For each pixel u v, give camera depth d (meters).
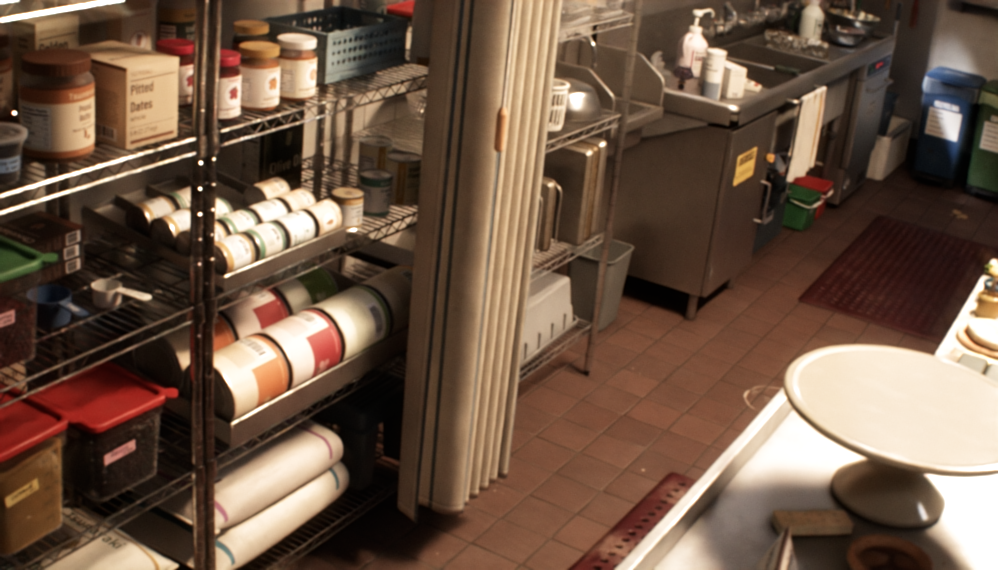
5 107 2.151
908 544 0.982
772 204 5.688
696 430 4.025
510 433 3.248
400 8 3.350
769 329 4.856
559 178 3.867
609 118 3.883
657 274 4.846
